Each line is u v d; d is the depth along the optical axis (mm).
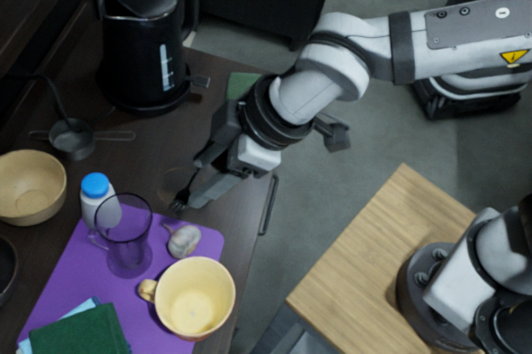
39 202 823
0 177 802
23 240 793
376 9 2593
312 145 2060
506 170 2152
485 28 352
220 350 751
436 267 797
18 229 801
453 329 772
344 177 2000
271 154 461
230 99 467
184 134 949
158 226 838
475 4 361
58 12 944
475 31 353
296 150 2033
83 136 909
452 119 2263
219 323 674
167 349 739
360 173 2023
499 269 645
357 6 2582
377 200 929
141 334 744
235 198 892
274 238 1804
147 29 812
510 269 633
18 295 750
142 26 806
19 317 734
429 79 2148
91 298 737
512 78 2097
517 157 2200
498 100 2228
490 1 359
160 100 944
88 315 719
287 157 2007
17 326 728
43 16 478
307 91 402
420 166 2092
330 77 384
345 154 2063
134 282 782
